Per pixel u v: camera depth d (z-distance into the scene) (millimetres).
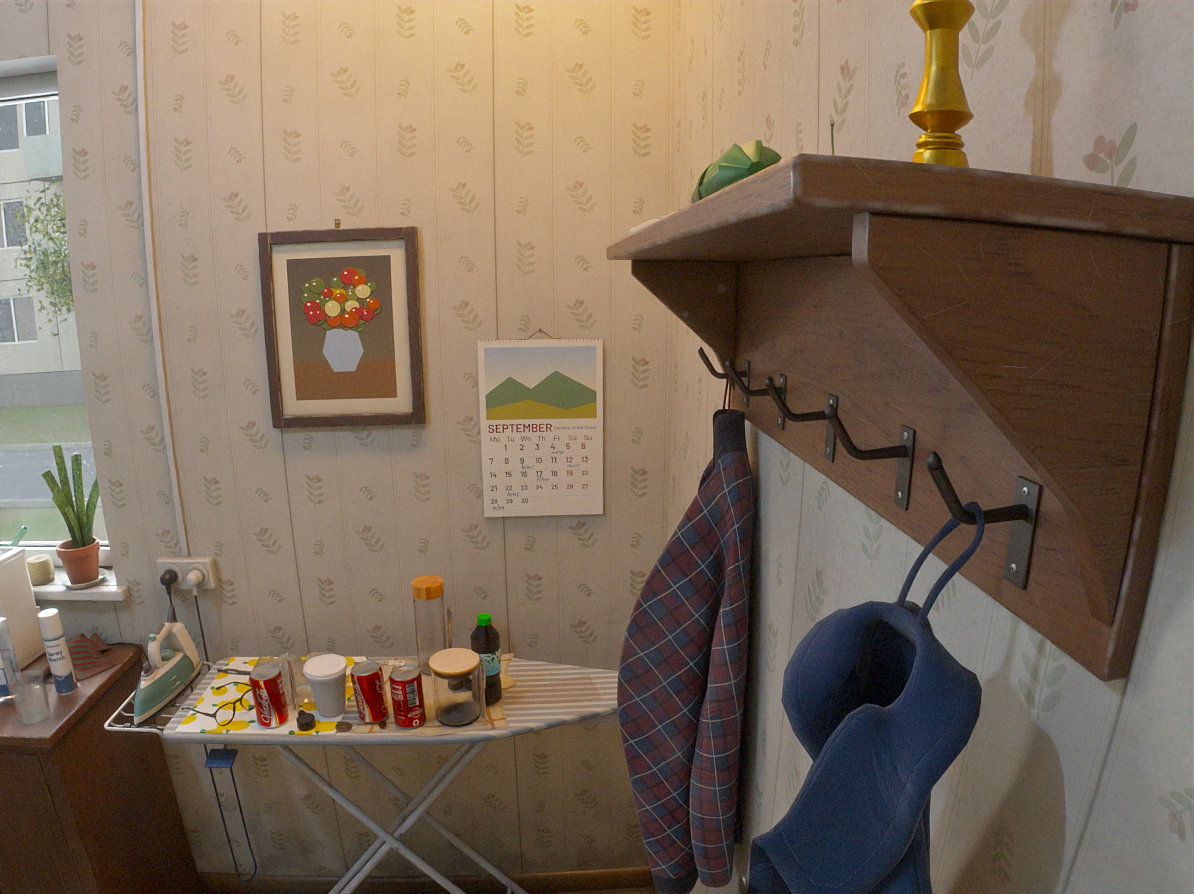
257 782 1953
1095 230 283
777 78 888
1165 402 309
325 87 1530
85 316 1598
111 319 1607
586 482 1807
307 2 1476
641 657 1098
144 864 1715
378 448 1749
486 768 2000
